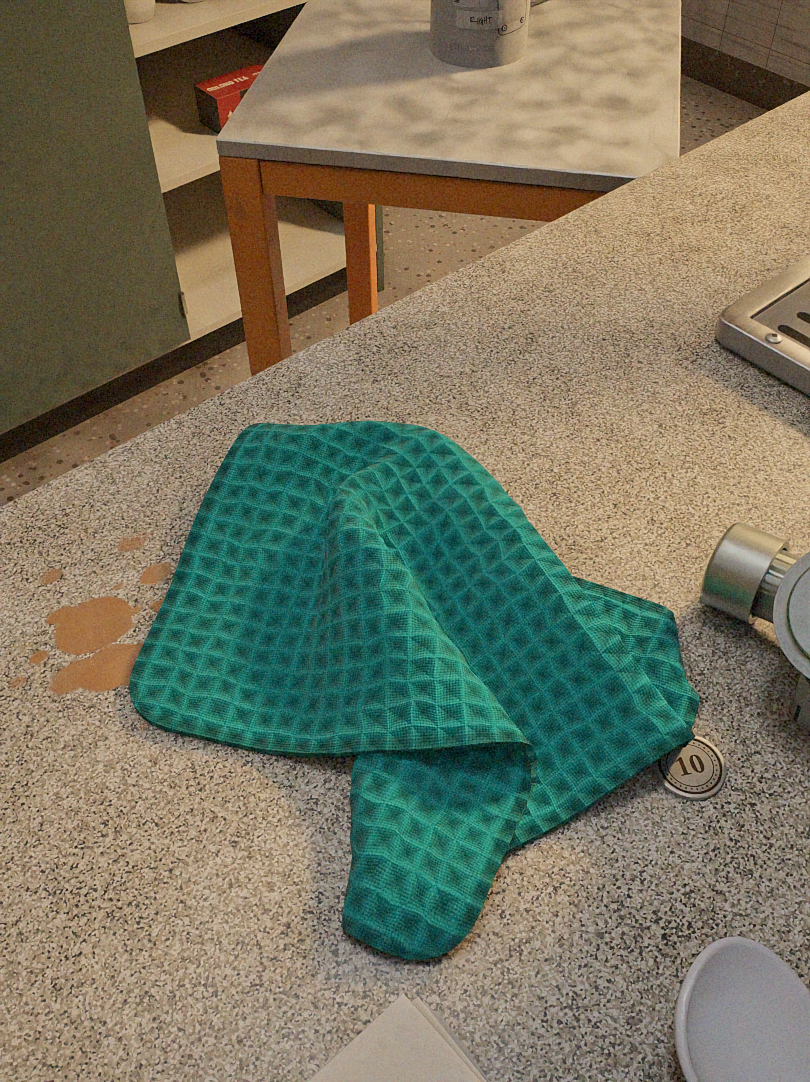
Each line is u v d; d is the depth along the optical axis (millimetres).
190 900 305
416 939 290
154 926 300
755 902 304
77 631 372
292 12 1863
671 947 295
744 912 302
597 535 403
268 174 847
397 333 491
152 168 1571
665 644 354
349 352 481
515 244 543
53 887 308
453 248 2238
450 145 819
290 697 349
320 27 980
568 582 353
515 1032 280
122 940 297
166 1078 272
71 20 1354
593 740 327
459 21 889
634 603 370
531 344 485
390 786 315
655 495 418
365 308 1425
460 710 322
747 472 427
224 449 437
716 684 356
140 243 1637
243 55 1941
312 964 292
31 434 1797
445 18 896
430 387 464
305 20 991
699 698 352
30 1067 274
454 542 381
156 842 318
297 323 2057
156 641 365
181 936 298
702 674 359
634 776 319
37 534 405
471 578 371
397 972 291
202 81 1713
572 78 902
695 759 334
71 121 1438
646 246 541
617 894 306
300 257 2008
